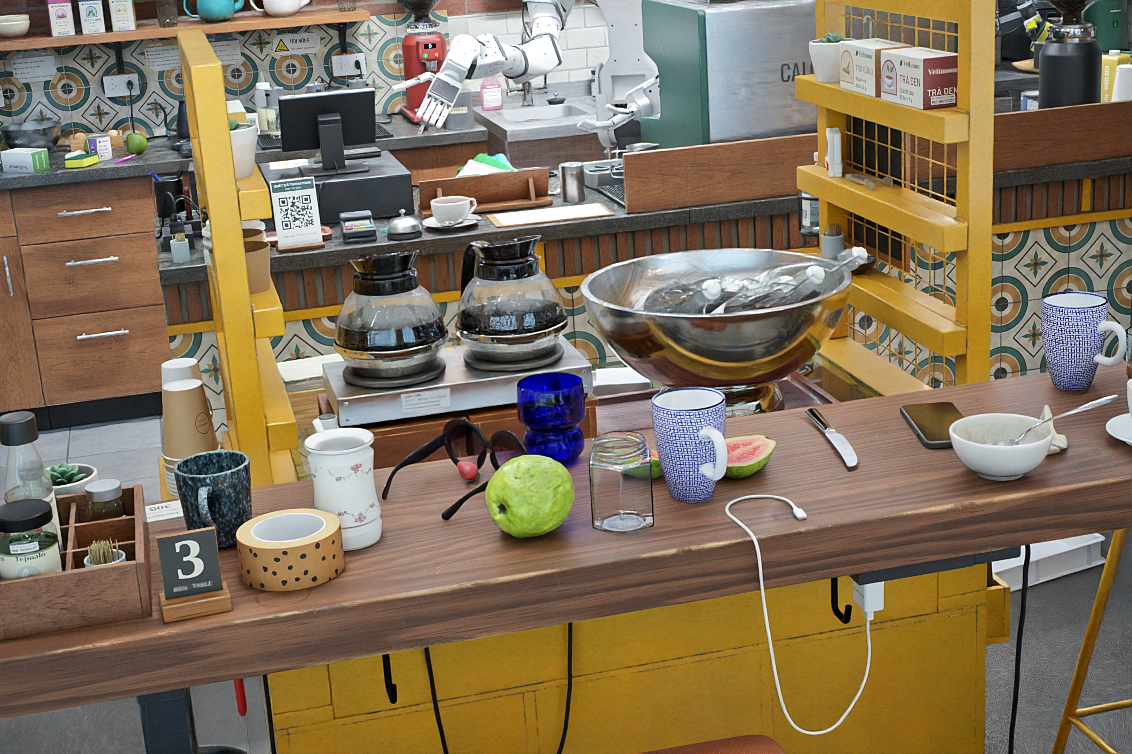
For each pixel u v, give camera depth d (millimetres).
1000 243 4448
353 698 2383
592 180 4445
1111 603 3943
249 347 2204
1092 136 4385
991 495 1879
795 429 2132
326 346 4060
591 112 5940
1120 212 4504
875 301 2680
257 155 5560
